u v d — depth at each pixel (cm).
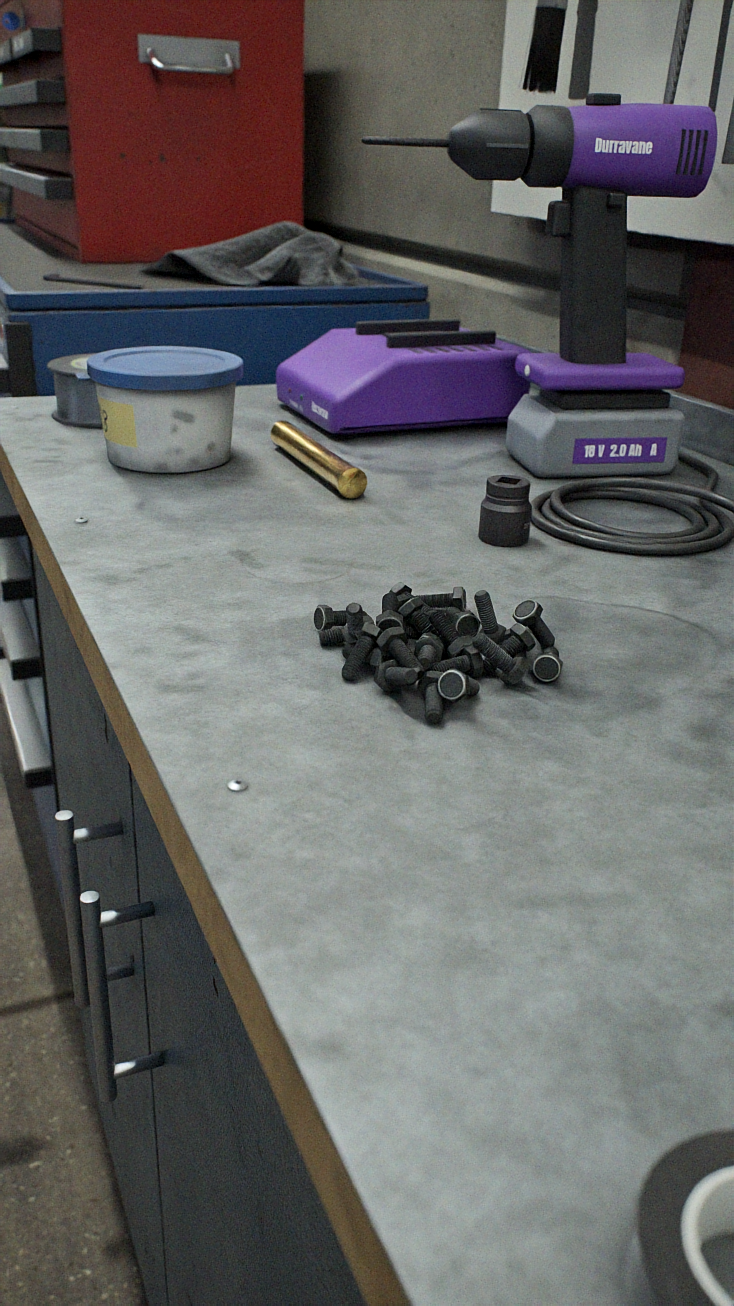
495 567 63.8
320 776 42.2
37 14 143.7
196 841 38.0
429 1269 23.8
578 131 72.1
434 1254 24.2
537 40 90.4
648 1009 31.3
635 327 97.3
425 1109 27.8
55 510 70.7
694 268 89.3
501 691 49.3
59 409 92.6
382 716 46.8
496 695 48.9
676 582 62.6
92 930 66.0
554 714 47.5
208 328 115.1
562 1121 27.6
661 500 75.5
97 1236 121.1
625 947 33.7
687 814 40.6
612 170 73.5
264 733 45.1
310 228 168.0
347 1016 30.6
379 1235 24.6
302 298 117.8
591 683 50.3
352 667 49.4
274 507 72.8
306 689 48.8
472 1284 23.5
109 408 78.0
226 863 36.9
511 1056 29.5
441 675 46.8
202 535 67.2
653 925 34.7
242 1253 56.7
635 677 51.1
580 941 33.9
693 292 89.8
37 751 135.2
